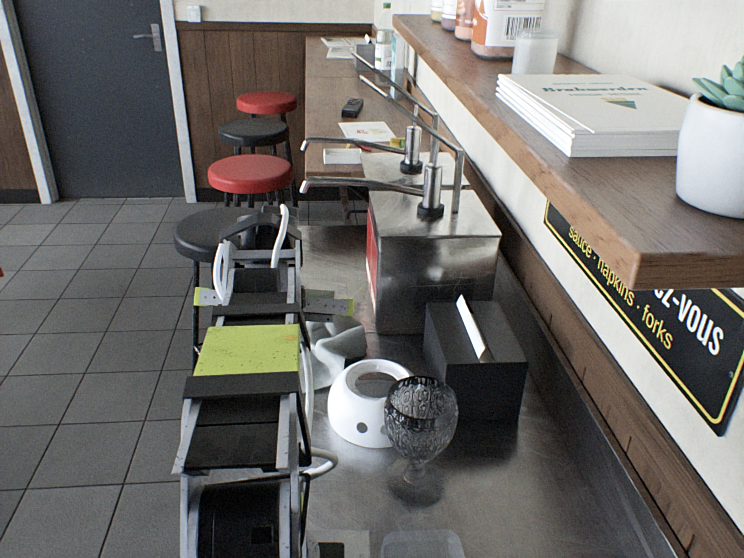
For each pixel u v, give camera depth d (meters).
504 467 0.891
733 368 0.570
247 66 3.752
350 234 1.566
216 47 3.686
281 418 0.374
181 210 4.010
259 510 0.369
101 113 3.890
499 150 1.279
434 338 1.007
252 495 0.377
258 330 0.478
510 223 1.180
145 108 3.897
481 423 0.970
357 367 0.982
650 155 0.513
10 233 3.656
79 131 3.933
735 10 0.568
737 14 0.565
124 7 3.616
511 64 0.864
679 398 0.666
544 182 0.494
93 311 2.939
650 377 0.722
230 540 0.360
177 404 2.378
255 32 3.664
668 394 0.686
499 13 0.854
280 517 0.367
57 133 3.928
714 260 0.360
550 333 1.014
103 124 3.924
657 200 0.427
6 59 3.615
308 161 1.651
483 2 0.863
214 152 3.987
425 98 2.048
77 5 3.592
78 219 3.851
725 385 0.581
